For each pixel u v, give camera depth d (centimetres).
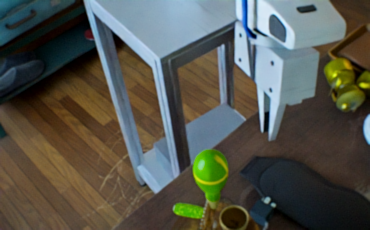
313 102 83.2
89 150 194.3
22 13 174.4
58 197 178.7
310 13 43.0
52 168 189.3
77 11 199.3
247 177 72.4
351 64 88.0
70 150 195.3
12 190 183.1
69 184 182.7
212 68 223.1
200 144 158.0
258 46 50.3
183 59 98.1
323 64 90.2
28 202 178.3
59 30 240.1
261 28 45.8
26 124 209.0
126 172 184.2
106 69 134.5
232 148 77.7
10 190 183.2
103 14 111.5
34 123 208.9
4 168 191.7
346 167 72.5
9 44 179.4
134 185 179.4
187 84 216.9
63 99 218.3
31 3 174.9
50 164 190.9
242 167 74.8
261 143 77.8
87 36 219.9
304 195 68.1
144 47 97.4
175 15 103.7
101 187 180.2
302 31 41.4
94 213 172.0
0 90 196.8
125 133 155.0
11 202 179.0
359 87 80.0
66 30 243.4
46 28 192.4
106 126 203.1
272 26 44.1
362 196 67.6
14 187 184.1
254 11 45.6
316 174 71.4
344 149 75.1
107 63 131.7
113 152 192.2
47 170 188.8
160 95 104.0
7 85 198.0
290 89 48.5
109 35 126.3
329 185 69.6
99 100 215.2
